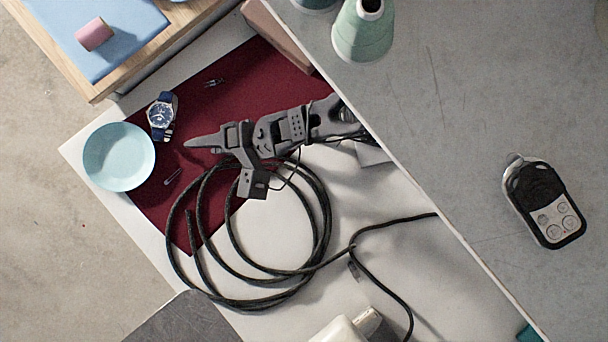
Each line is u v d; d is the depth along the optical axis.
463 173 0.390
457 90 0.392
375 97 0.391
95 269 1.798
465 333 1.001
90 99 0.953
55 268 1.798
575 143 0.391
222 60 1.015
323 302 1.002
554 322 0.387
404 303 0.994
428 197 0.390
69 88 1.817
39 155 1.810
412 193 1.009
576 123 0.391
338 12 0.393
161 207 1.006
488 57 0.393
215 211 1.006
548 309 0.387
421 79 0.392
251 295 1.002
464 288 1.003
